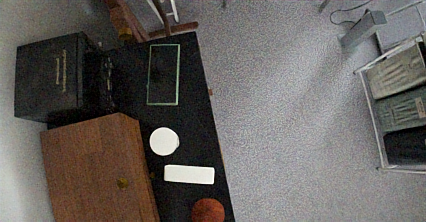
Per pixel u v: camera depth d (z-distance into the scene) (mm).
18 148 495
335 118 1543
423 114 1053
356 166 1497
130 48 639
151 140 557
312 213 1455
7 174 442
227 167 1497
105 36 1283
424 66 975
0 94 464
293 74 1584
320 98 1562
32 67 455
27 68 455
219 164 597
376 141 1521
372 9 1667
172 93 611
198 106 617
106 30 1314
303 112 1548
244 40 1616
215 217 504
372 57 1608
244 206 1463
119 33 589
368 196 1467
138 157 535
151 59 624
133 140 528
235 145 1517
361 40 1485
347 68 1593
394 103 1264
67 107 444
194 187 589
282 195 1472
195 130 609
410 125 1160
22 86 450
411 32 1645
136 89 623
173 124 610
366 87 1575
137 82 626
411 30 1648
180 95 621
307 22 1640
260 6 1655
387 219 1442
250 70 1586
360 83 1579
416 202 1456
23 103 444
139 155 547
